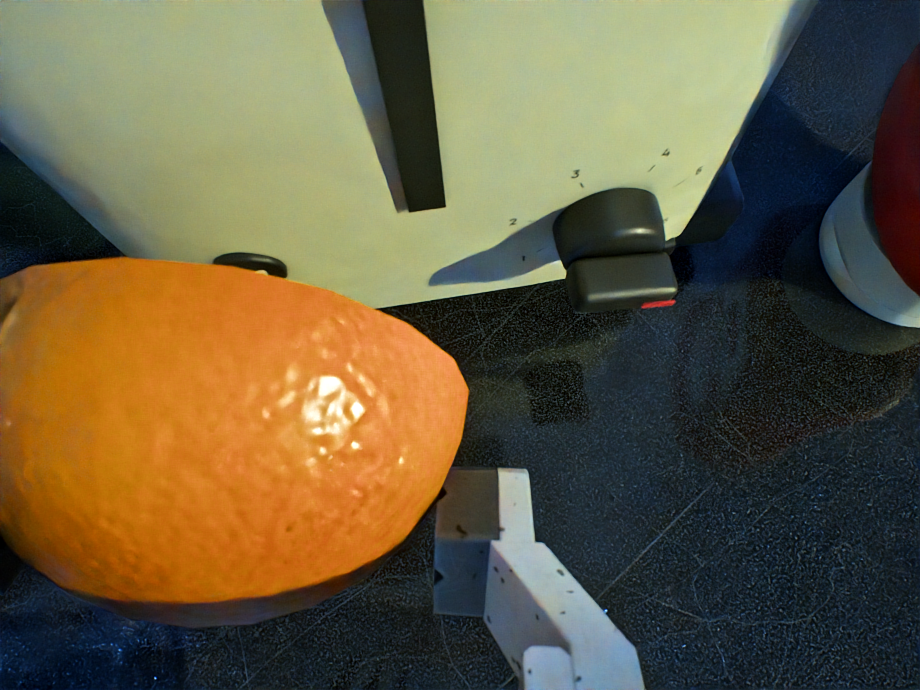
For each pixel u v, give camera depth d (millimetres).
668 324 190
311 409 77
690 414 181
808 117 211
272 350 75
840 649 161
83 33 79
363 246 133
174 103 90
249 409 74
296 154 103
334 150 104
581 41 90
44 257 204
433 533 174
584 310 130
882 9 223
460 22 84
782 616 164
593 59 94
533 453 179
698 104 110
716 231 176
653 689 160
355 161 107
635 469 177
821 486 174
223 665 165
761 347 187
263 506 77
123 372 72
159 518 74
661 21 90
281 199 114
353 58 87
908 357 184
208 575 79
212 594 82
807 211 200
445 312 194
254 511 76
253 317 75
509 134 106
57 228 208
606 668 78
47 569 83
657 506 174
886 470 175
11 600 172
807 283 192
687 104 109
